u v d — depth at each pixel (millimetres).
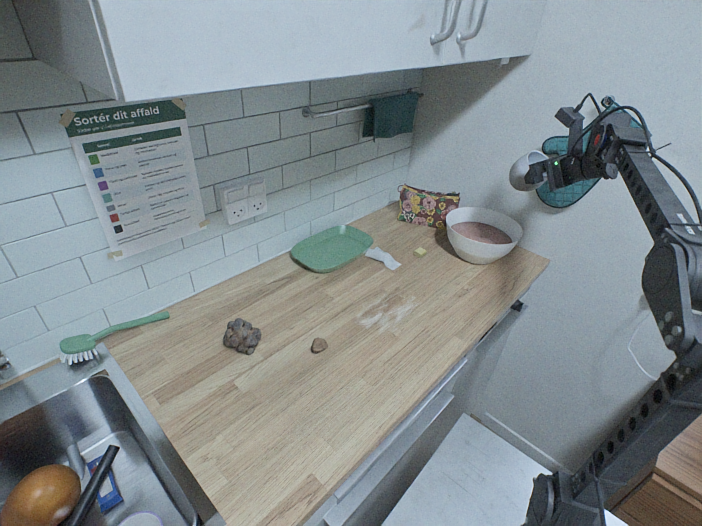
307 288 1027
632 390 1204
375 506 1053
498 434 1687
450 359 855
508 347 1475
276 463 644
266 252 1106
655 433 413
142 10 362
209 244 948
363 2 547
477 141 1233
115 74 377
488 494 723
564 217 1140
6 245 645
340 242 1215
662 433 410
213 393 747
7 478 718
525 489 735
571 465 1489
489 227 1236
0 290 667
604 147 686
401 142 1353
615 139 650
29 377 747
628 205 1014
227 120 841
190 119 777
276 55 485
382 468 834
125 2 350
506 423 1643
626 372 1194
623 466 458
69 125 634
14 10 530
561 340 1307
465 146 1269
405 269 1127
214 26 416
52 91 599
